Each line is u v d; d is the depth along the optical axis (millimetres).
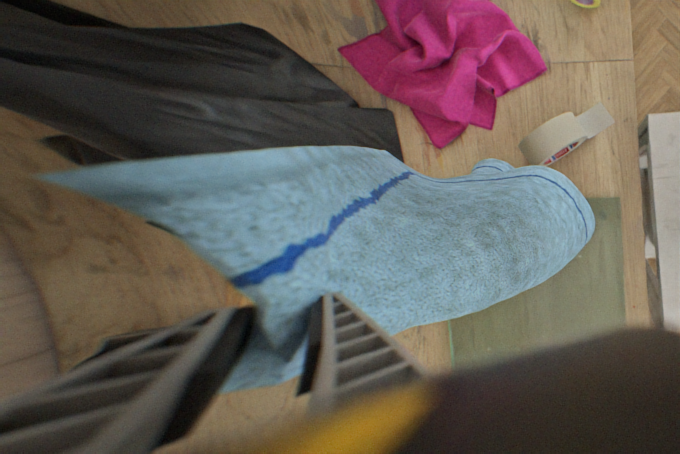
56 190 523
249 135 452
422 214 200
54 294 535
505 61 530
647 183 1220
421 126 534
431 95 493
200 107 436
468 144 542
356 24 514
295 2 509
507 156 548
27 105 414
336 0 510
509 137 545
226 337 98
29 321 537
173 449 562
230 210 104
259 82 460
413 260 165
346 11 512
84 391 84
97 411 78
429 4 498
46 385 87
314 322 103
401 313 148
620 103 552
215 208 103
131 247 532
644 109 1397
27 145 518
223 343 96
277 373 108
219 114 442
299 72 477
